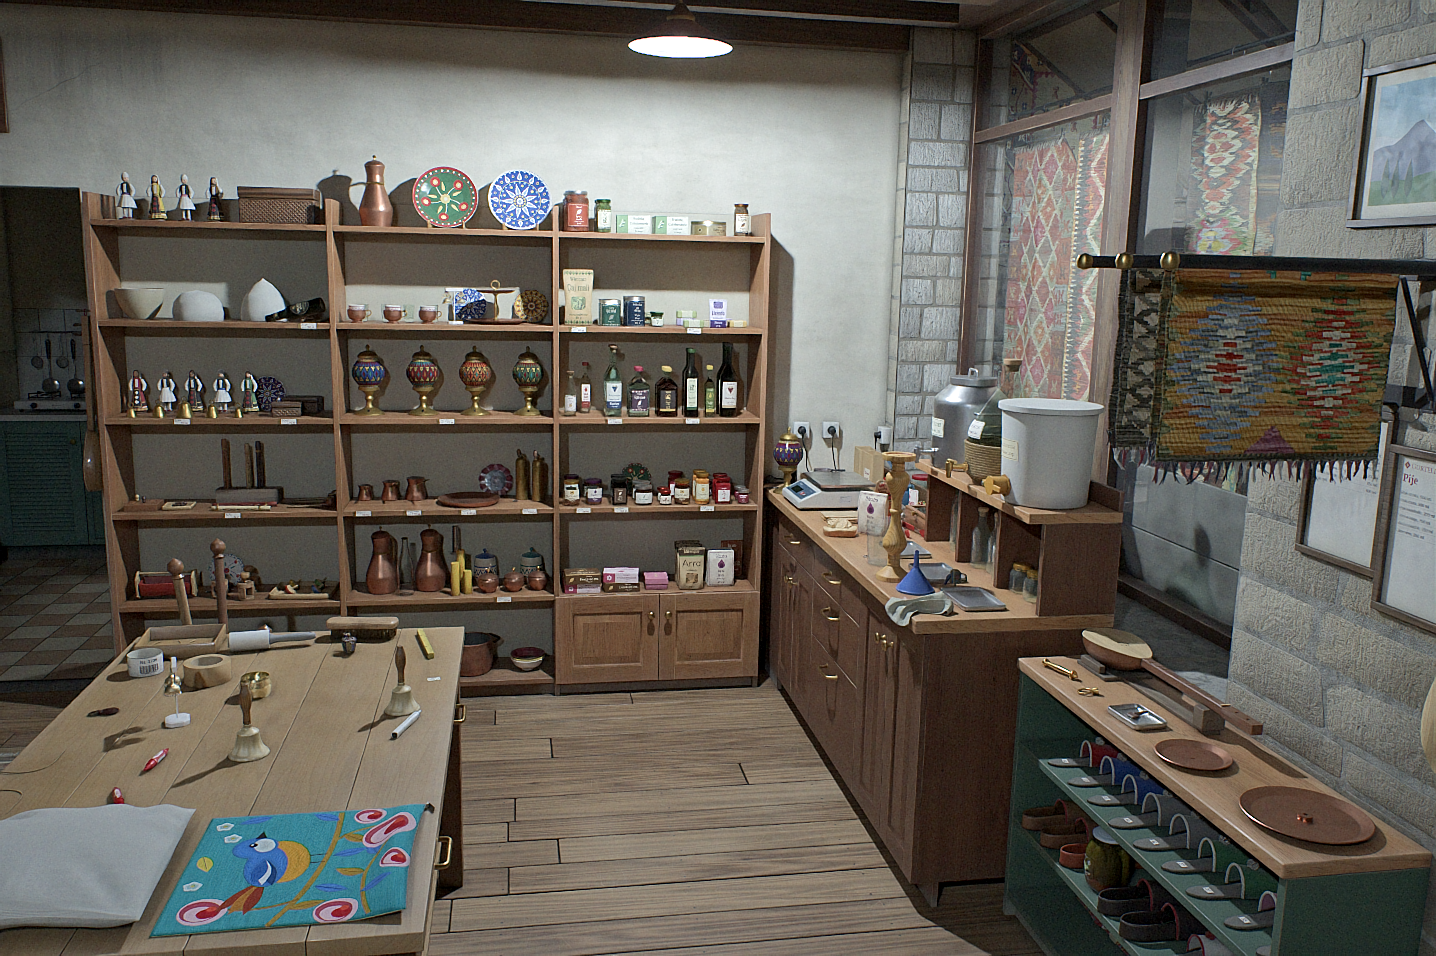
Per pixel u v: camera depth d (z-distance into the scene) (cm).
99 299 439.9
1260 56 307.4
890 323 522.8
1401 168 220.9
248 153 464.5
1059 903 325.3
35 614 591.9
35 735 442.7
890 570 359.9
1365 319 202.7
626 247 497.0
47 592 631.1
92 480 455.4
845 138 506.0
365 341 484.9
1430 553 214.9
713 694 502.0
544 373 500.5
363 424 490.8
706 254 503.6
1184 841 265.9
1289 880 210.6
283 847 207.4
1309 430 204.6
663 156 493.5
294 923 183.5
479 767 423.8
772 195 504.8
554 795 402.8
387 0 454.8
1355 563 233.4
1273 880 243.0
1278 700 258.4
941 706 325.2
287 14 450.0
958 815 332.5
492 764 426.6
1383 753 227.2
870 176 511.0
